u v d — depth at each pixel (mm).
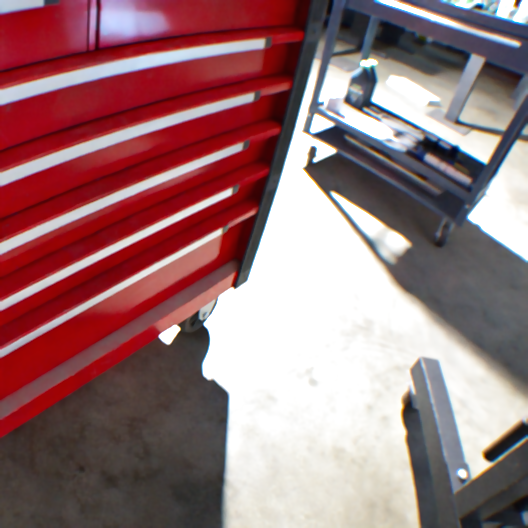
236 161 890
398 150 1606
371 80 1833
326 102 1821
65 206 642
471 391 1210
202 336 1339
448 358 1294
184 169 740
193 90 684
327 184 1922
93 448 1112
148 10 532
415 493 1013
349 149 1840
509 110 3162
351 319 1393
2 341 741
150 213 800
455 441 905
